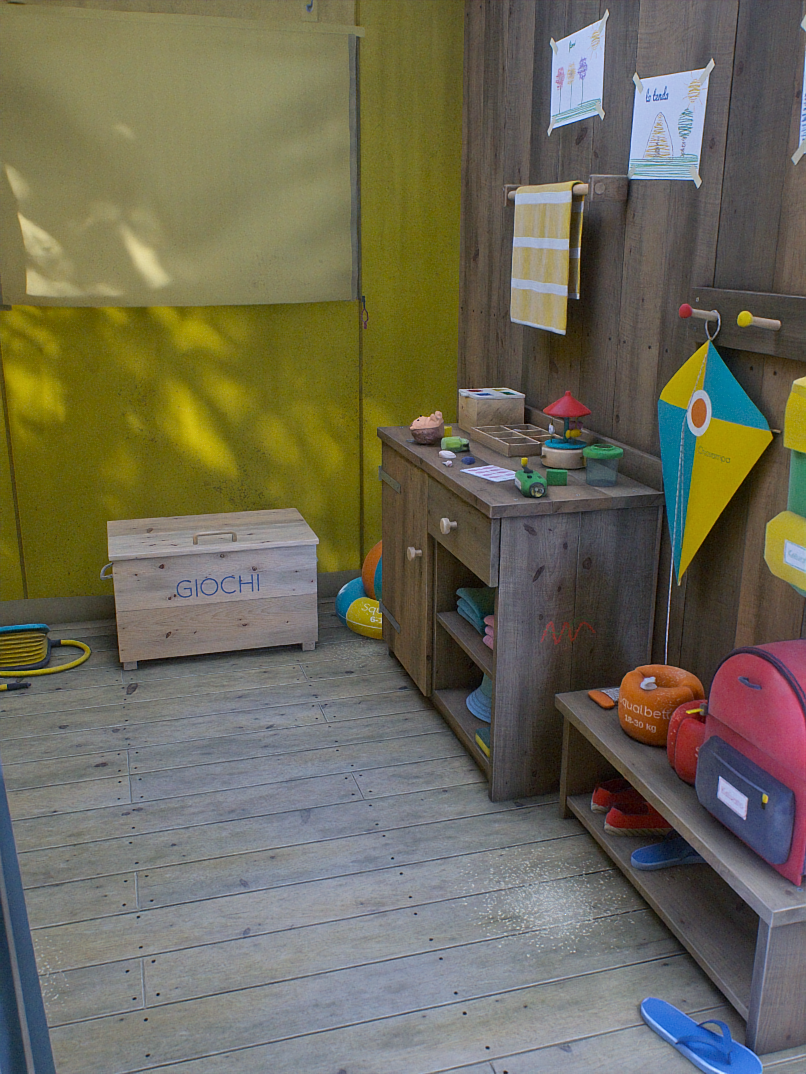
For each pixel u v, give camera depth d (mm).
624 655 2398
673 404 2181
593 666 2381
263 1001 1784
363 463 3646
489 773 2409
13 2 2949
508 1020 1744
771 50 1841
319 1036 1708
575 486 2337
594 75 2475
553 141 2722
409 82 3326
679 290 2189
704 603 2192
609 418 2541
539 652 2328
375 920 1996
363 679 3072
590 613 2338
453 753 2637
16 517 3347
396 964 1876
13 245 3088
